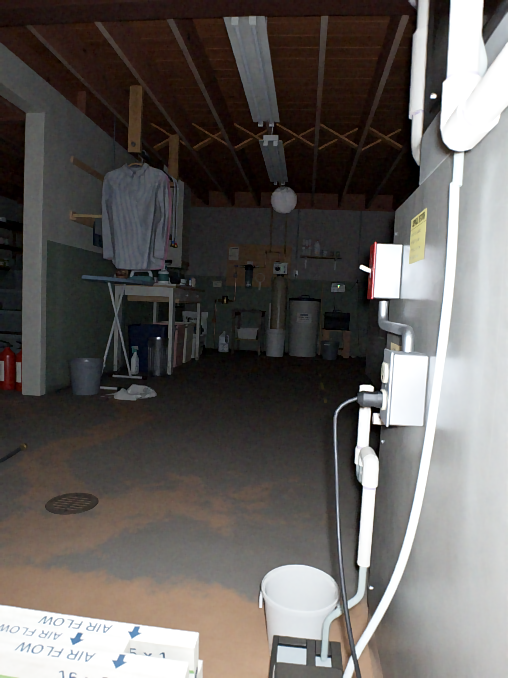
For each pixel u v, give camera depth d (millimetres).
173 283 4526
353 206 6865
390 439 847
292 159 5341
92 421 2643
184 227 5826
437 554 530
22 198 7411
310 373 4924
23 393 3244
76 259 3675
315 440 2475
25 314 3197
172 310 4383
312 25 2724
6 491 1647
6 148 4692
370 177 5921
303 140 4221
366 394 644
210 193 7078
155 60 3221
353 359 6437
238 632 994
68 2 2001
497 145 418
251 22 2016
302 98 3730
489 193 433
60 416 2716
